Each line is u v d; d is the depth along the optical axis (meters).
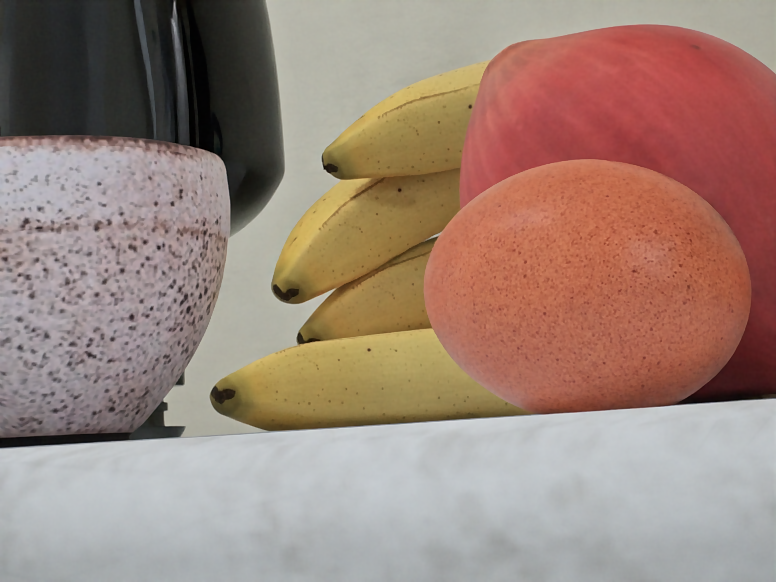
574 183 0.351
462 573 0.224
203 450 0.253
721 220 0.354
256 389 0.661
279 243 1.061
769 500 0.207
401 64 1.026
